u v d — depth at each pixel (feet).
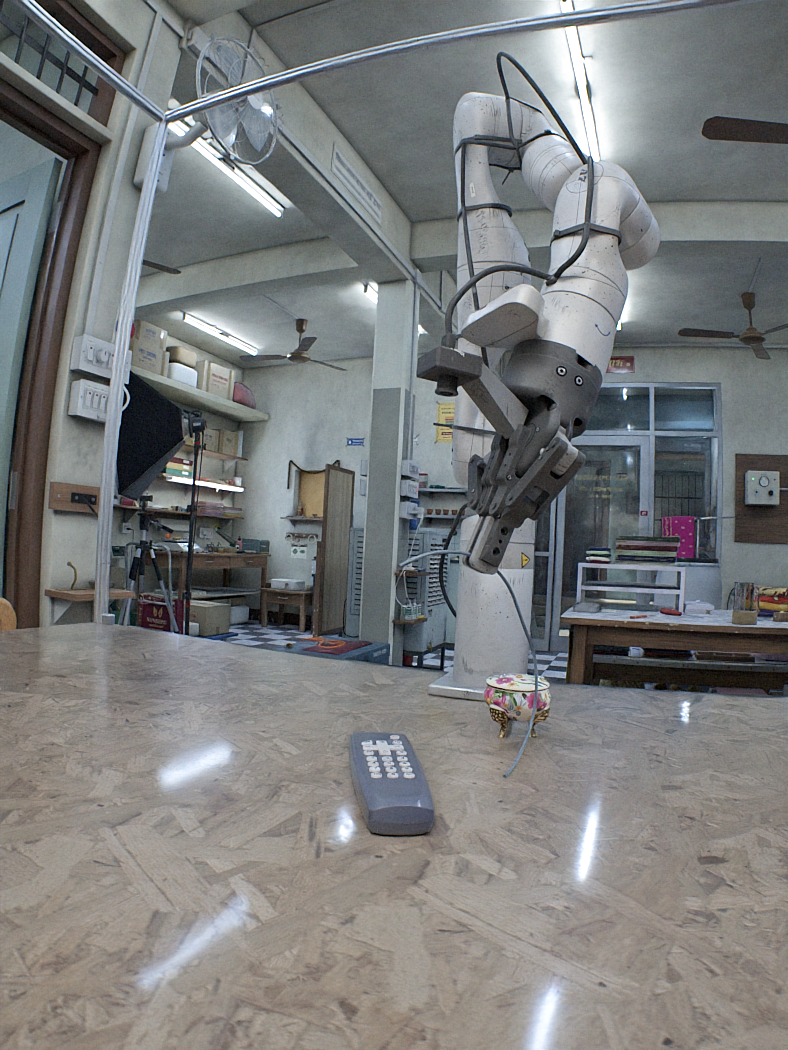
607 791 1.379
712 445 19.973
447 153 9.652
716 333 13.877
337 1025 0.591
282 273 13.429
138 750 1.495
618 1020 0.591
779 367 16.908
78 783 1.223
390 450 12.177
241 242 13.336
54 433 4.919
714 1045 0.539
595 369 1.464
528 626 2.413
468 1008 0.629
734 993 0.617
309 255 13.189
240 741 1.666
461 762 1.600
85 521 5.201
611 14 2.573
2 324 4.975
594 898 0.892
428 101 8.253
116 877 0.868
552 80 7.475
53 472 4.891
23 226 5.012
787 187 8.981
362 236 10.434
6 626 3.330
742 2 2.368
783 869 0.913
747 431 17.260
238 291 14.230
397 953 0.750
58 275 4.901
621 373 18.848
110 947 0.682
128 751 1.476
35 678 2.066
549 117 8.361
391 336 12.311
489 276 2.285
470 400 2.397
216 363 22.709
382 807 1.139
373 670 2.794
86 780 1.247
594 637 7.684
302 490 23.399
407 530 12.560
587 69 7.128
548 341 1.455
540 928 0.812
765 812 1.173
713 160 8.716
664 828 1.148
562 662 17.332
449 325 1.459
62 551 4.960
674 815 1.211
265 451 23.671
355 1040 0.567
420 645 12.678
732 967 0.667
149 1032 0.541
